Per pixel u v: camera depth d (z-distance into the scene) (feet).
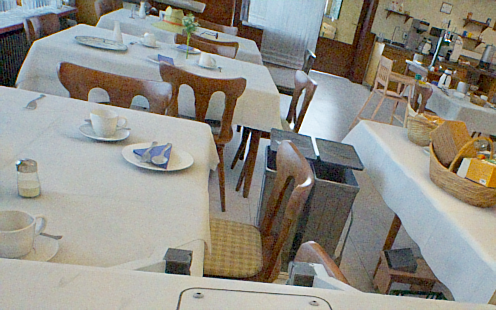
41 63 6.995
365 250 8.746
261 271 4.645
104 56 7.198
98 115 4.249
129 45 8.488
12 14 10.531
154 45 8.819
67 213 2.999
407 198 5.878
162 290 0.365
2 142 3.656
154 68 7.429
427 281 7.297
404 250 7.400
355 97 23.822
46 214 2.925
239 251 4.728
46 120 4.290
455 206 5.183
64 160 3.659
